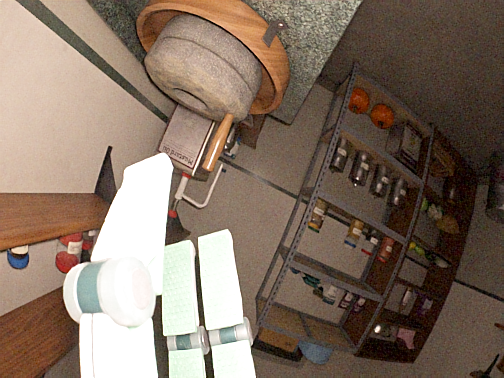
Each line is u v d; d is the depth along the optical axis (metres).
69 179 0.450
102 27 0.348
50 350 0.267
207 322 0.119
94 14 0.301
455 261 1.280
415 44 0.791
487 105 0.675
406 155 1.307
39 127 0.291
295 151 1.620
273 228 1.613
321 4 0.227
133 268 0.051
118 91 0.532
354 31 1.001
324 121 1.625
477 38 0.442
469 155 1.166
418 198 1.233
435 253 1.293
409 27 0.724
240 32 0.288
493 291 0.756
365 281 1.568
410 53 0.872
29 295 0.324
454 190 1.346
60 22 0.225
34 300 0.342
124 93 0.565
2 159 0.204
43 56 0.227
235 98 0.398
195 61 0.325
